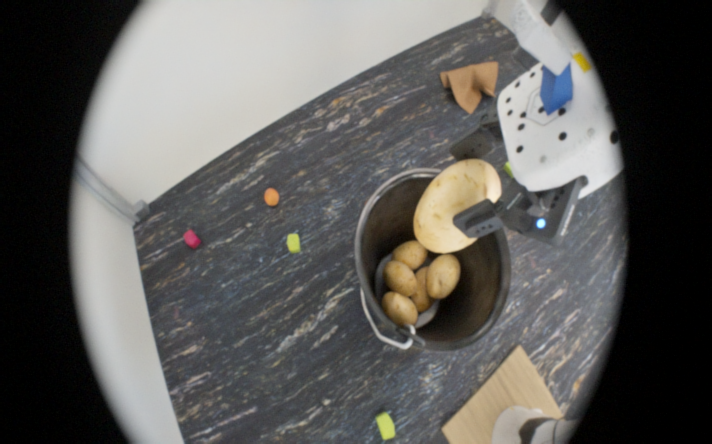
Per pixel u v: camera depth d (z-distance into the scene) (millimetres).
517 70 1030
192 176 866
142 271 742
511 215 189
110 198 681
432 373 625
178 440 558
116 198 704
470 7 1108
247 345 662
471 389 607
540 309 669
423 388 614
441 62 1044
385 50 1018
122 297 609
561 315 659
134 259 740
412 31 1025
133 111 609
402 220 637
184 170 843
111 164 655
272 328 676
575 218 766
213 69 681
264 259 748
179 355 652
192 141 791
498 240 475
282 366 642
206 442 575
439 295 584
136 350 574
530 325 655
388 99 966
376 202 516
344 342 659
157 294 715
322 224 783
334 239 764
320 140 902
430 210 254
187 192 842
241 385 626
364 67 1020
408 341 398
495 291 455
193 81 667
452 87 930
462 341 408
